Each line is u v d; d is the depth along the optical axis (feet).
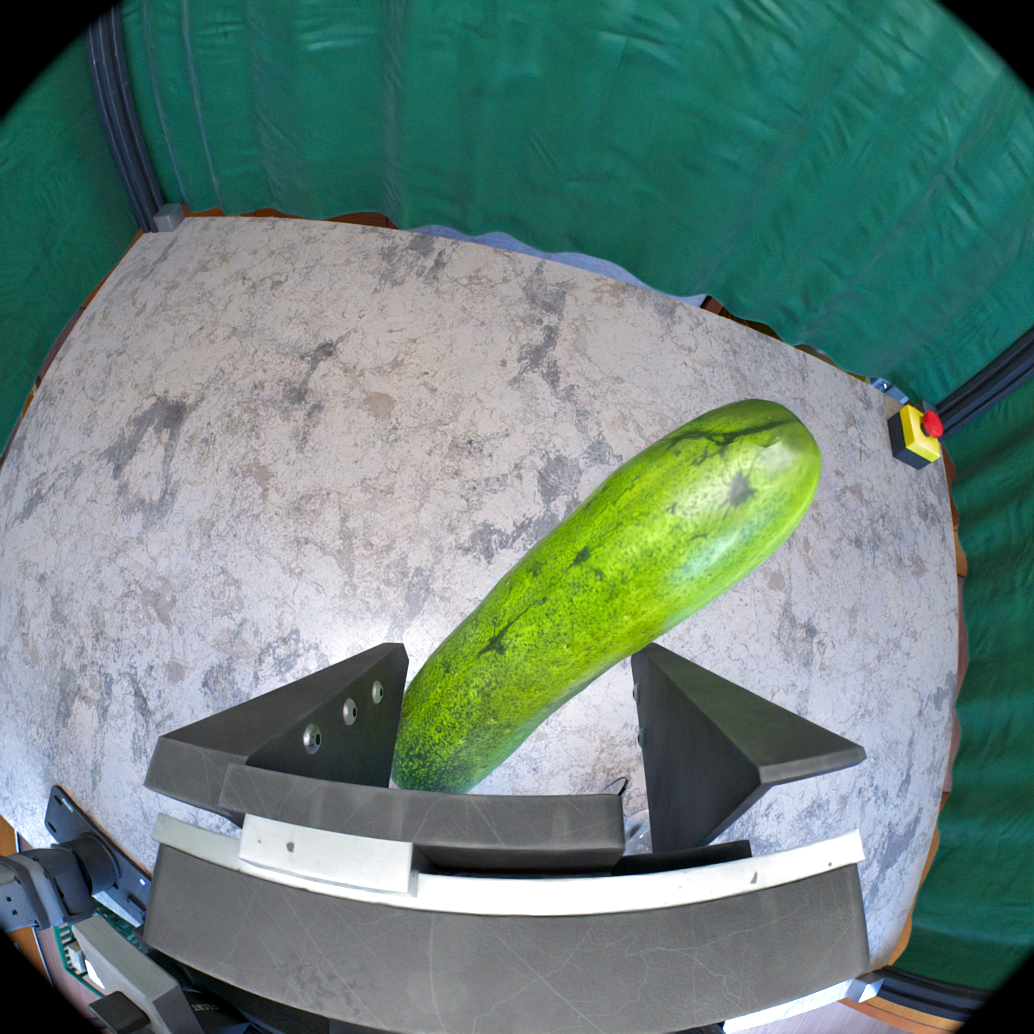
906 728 1.589
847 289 1.730
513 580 0.450
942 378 1.952
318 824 0.165
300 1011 0.317
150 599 1.343
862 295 1.763
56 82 0.546
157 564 1.384
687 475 0.386
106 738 1.151
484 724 0.434
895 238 1.396
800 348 3.242
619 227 1.902
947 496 2.042
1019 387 1.546
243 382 1.642
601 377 1.865
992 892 0.882
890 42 0.642
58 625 1.225
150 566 1.376
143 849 1.046
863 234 1.448
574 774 1.396
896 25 0.554
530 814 0.174
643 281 2.077
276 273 1.830
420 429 1.682
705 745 0.271
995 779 1.257
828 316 1.936
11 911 0.313
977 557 1.852
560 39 1.105
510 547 1.597
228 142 1.507
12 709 1.051
